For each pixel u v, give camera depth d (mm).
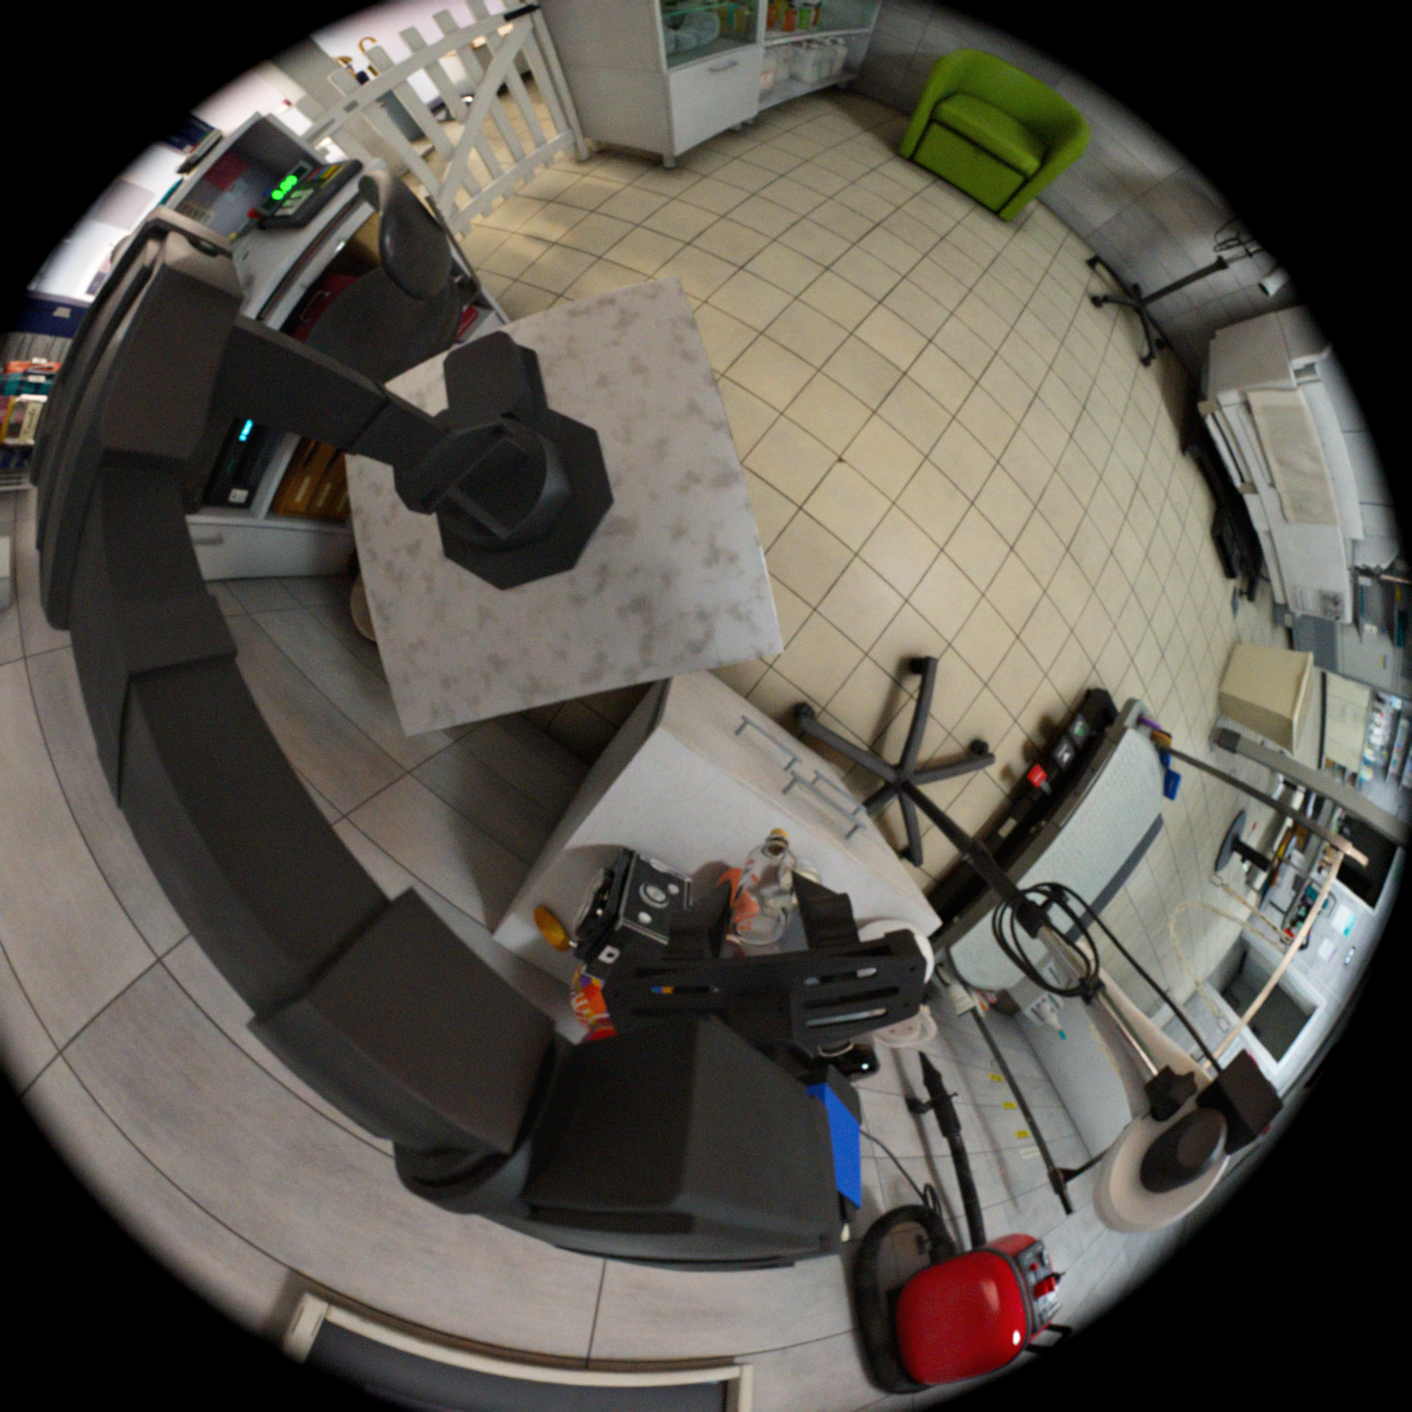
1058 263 655
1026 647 1127
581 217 865
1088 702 1102
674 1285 185
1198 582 935
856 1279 190
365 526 450
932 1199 356
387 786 703
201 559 604
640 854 501
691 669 467
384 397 174
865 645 1176
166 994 172
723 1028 62
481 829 790
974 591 1106
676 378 392
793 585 1154
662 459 416
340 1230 103
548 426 405
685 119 503
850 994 170
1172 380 677
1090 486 953
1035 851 1019
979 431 976
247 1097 165
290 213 215
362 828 589
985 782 1245
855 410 1012
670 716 547
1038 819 1214
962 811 1275
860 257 846
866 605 1149
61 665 221
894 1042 392
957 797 1265
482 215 794
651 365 389
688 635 459
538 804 986
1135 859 1272
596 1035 401
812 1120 55
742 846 515
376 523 449
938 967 1115
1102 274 589
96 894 158
